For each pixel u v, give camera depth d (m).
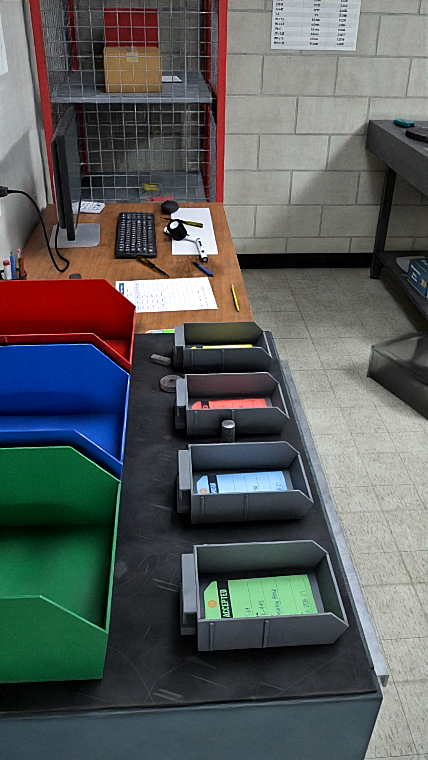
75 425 0.946
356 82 3.319
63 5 3.027
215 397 1.015
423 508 2.095
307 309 3.385
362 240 3.817
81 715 0.575
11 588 0.687
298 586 0.692
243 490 0.824
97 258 2.000
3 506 0.746
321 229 3.760
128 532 0.767
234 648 0.631
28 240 2.135
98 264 1.957
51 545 0.742
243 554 0.697
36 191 2.388
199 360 1.072
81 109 3.247
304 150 3.496
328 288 3.627
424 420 2.526
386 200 3.493
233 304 1.724
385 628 1.695
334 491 2.161
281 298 3.499
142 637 0.643
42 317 1.140
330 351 2.996
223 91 2.381
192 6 3.071
